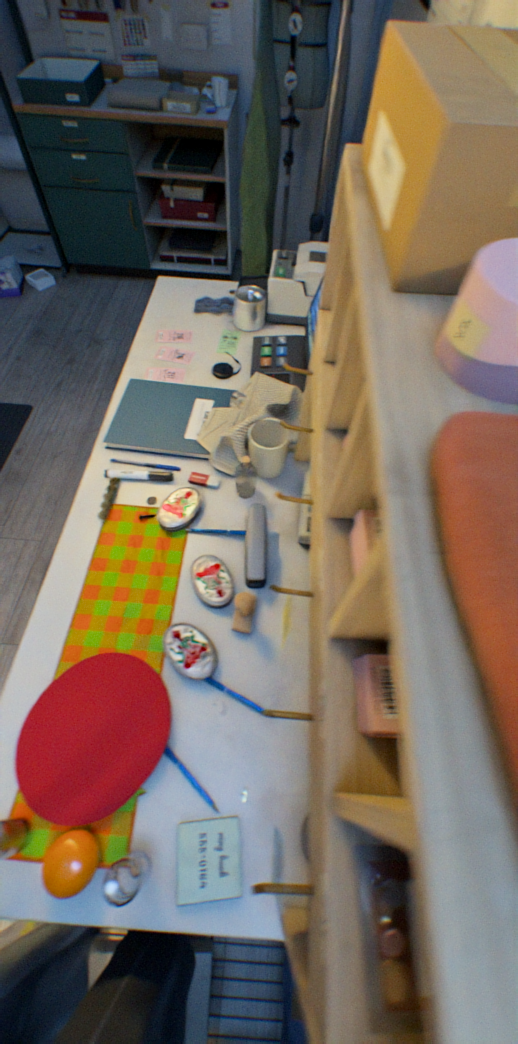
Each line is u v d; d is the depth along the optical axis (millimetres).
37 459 1967
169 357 1021
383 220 318
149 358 1018
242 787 557
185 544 748
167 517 752
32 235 2990
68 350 2398
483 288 202
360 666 314
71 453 1994
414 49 285
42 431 2061
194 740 584
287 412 902
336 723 301
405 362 245
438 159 223
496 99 229
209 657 625
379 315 270
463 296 220
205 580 691
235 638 662
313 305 947
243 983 1079
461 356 227
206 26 2147
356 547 357
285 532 770
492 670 137
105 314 2597
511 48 296
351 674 319
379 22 2107
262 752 579
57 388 2228
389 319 268
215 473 837
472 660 154
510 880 121
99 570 714
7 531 1756
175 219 2536
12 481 1894
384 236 313
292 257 1072
